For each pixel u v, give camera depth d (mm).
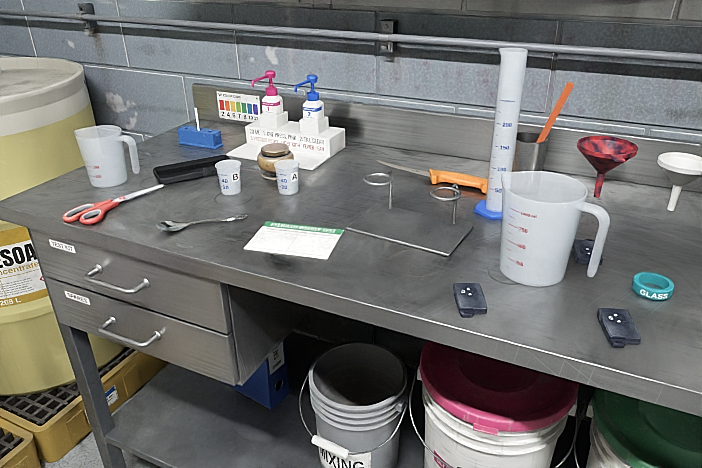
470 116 1305
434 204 1127
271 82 1381
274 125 1404
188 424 1509
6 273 1528
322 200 1150
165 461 1405
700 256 940
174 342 1109
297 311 1260
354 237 1012
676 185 1021
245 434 1476
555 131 1232
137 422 1517
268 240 1001
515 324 786
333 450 1229
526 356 751
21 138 1428
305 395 1597
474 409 1042
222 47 1541
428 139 1369
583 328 776
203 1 1508
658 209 1096
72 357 1360
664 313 804
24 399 1713
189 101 1674
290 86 1505
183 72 1636
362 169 1295
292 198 1161
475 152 1331
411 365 1748
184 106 1690
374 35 1290
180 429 1494
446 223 1041
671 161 1041
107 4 1649
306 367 1698
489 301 835
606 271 903
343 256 954
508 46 1174
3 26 1880
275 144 1253
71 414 1687
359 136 1448
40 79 1665
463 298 822
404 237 997
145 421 1520
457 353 1186
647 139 1159
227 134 1527
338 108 1439
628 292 851
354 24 1350
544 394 1079
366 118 1417
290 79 1492
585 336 761
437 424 1129
